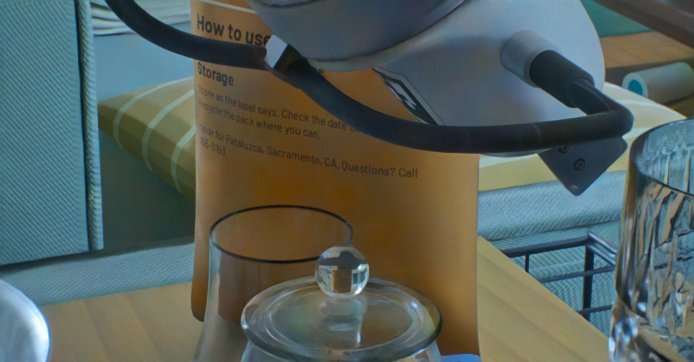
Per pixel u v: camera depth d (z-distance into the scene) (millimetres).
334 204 659
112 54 1767
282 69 408
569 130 362
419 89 413
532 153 422
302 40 399
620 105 363
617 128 360
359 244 662
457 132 370
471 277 663
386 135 379
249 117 665
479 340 725
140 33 422
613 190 1055
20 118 961
